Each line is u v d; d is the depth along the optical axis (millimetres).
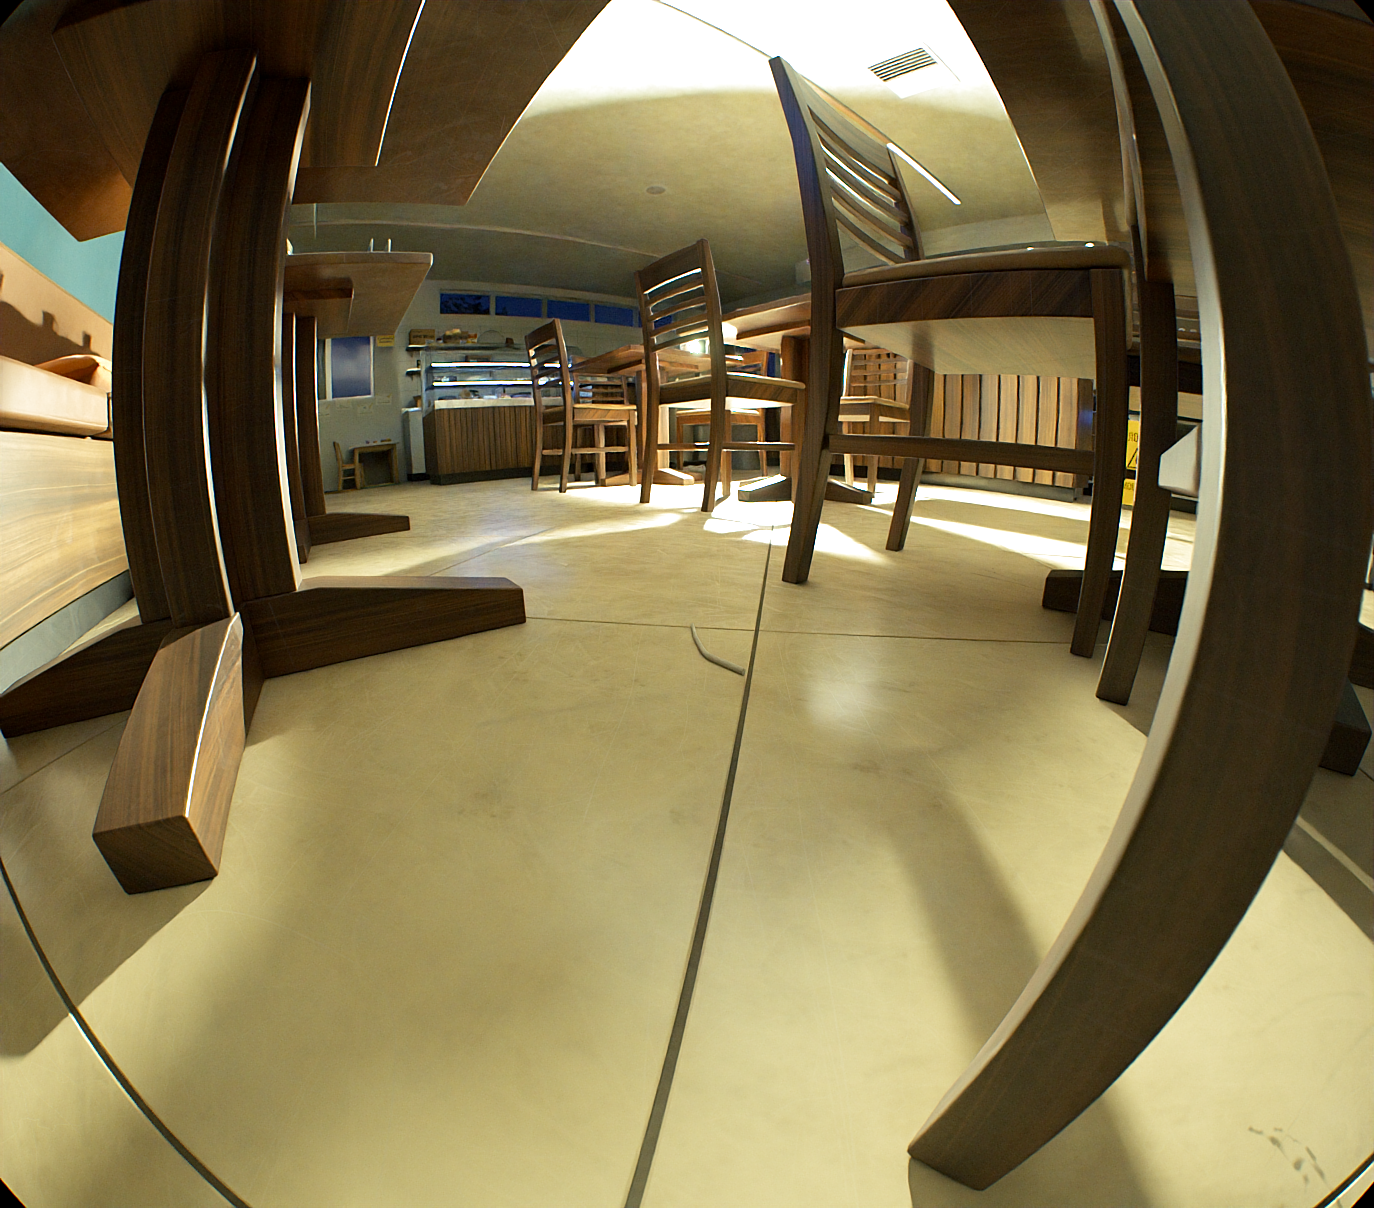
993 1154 74
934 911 201
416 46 301
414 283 1109
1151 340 276
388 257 931
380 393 5523
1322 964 77
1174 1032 100
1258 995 90
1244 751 53
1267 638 51
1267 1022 75
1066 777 284
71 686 280
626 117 2599
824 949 189
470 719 386
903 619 612
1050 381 2557
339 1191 66
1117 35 61
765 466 3381
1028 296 429
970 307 482
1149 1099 78
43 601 367
